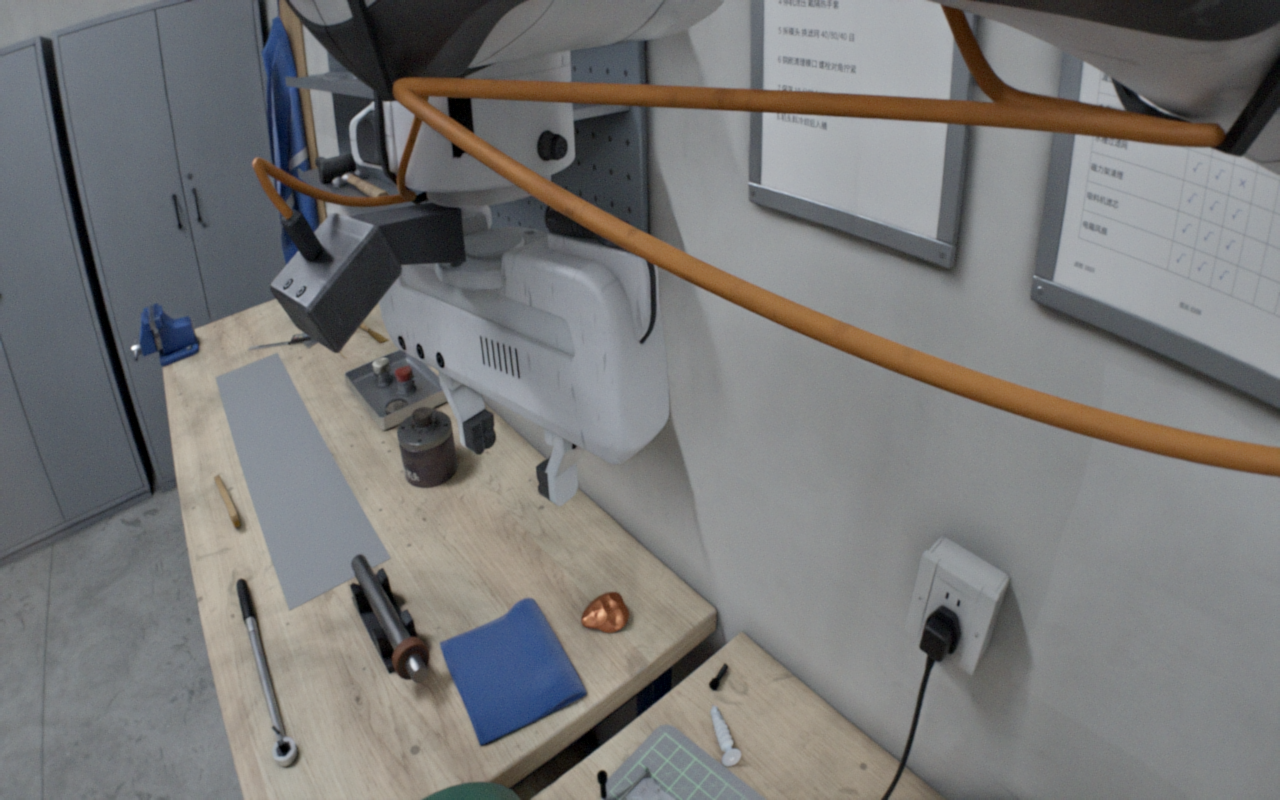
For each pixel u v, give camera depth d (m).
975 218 0.521
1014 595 0.570
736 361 0.815
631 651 0.922
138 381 2.539
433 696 0.862
